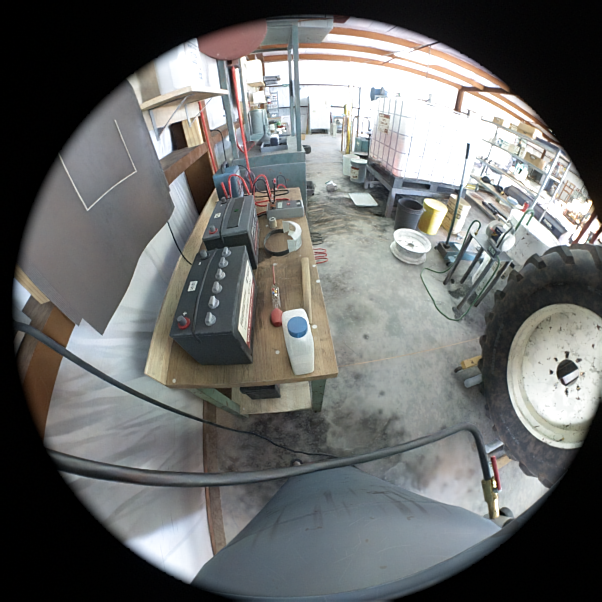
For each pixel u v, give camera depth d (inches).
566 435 18.65
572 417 19.39
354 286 72.70
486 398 42.11
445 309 66.90
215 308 19.22
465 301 62.80
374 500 8.33
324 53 165.04
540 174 288.15
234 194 42.47
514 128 66.32
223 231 26.78
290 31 28.26
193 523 25.10
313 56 172.44
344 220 97.46
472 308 67.06
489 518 8.05
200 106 28.24
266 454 43.24
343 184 125.61
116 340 22.29
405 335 61.50
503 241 44.23
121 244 13.80
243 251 23.96
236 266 22.47
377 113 78.13
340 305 68.12
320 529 6.09
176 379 22.52
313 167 148.36
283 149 61.16
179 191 41.83
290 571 4.15
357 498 9.17
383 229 93.65
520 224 44.00
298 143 56.82
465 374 53.02
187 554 18.25
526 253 45.60
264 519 9.00
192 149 32.40
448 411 47.34
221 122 69.31
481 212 117.69
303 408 43.60
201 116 30.26
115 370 20.92
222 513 33.45
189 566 16.62
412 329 62.64
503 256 48.33
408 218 83.57
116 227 13.06
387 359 57.27
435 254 84.16
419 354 57.72
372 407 49.78
